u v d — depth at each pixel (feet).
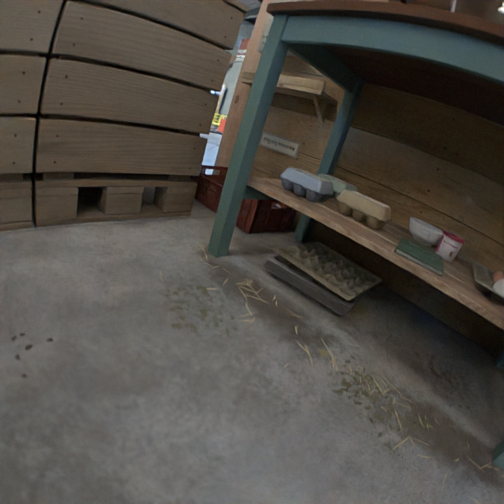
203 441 1.237
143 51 2.322
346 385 1.857
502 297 1.641
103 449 1.017
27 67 1.644
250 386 1.655
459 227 2.961
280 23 2.082
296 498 1.063
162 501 0.900
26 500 0.635
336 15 1.767
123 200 3.066
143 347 1.668
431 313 3.304
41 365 1.256
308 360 2.012
